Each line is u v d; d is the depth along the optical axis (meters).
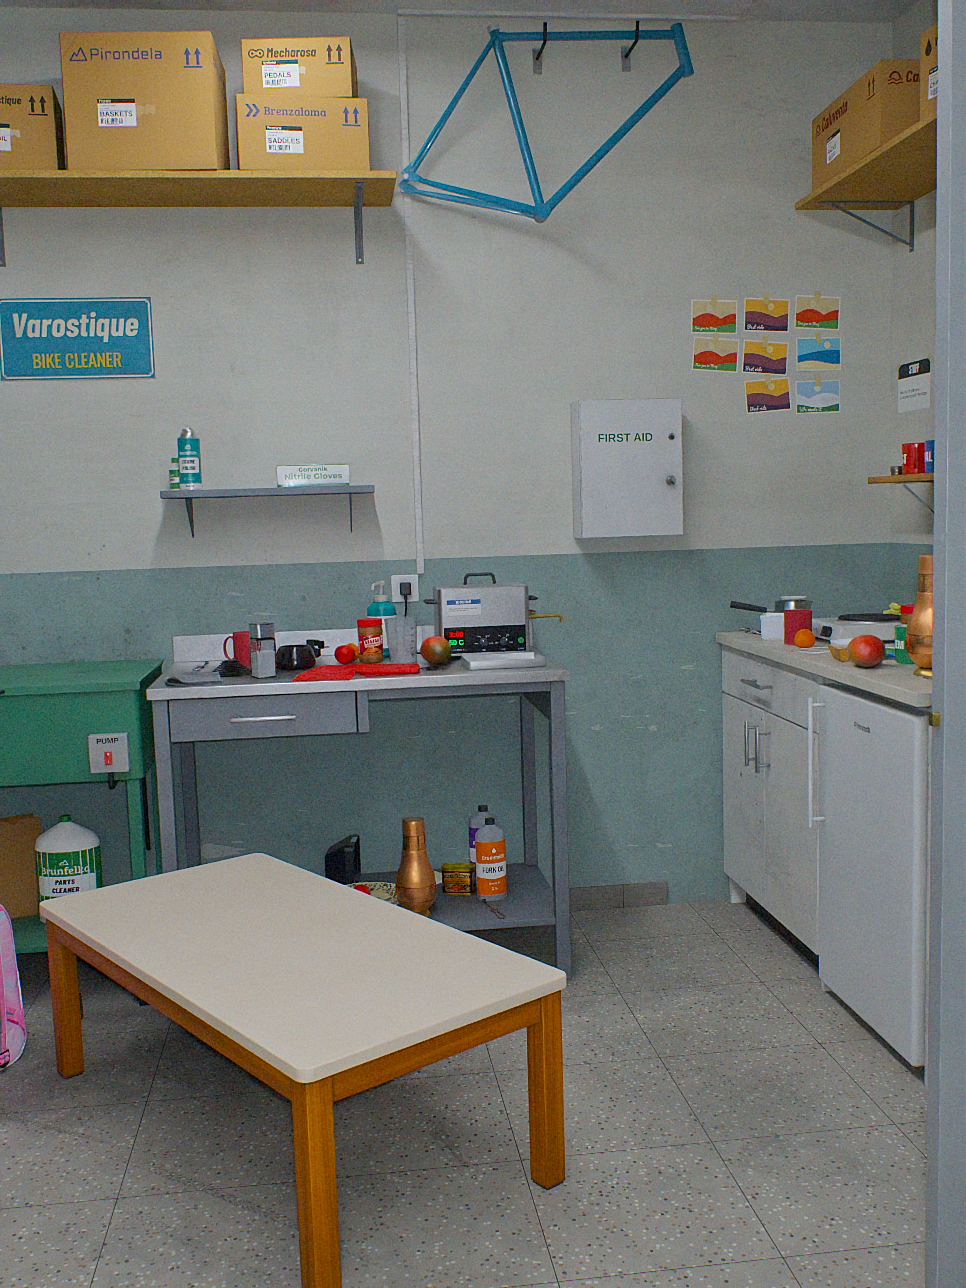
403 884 3.398
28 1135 2.638
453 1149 2.528
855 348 3.925
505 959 2.425
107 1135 2.628
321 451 3.751
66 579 3.697
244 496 3.621
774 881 3.562
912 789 2.680
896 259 3.876
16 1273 2.151
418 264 3.728
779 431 3.923
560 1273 2.106
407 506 3.802
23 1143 2.604
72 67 3.259
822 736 3.164
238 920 2.709
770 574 3.969
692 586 3.941
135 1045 3.076
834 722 3.084
